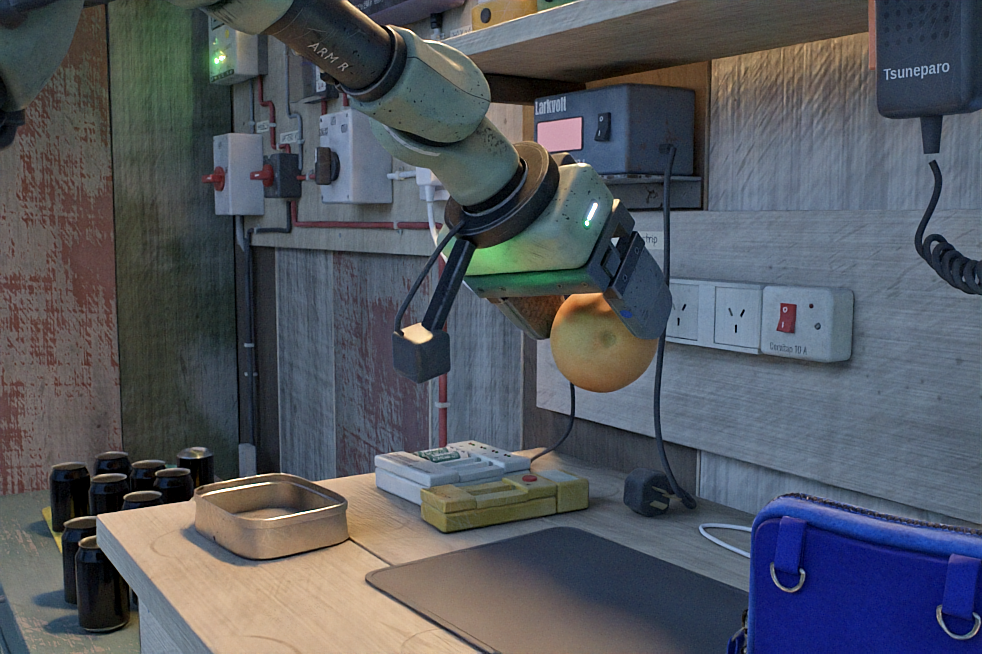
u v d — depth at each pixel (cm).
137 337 213.0
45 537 167.7
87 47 201.6
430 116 47.6
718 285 92.6
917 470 80.1
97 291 207.6
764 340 88.3
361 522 94.1
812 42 88.9
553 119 104.9
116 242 208.7
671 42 88.5
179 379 219.0
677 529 92.2
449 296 52.4
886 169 83.4
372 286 166.6
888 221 81.0
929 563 34.5
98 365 209.2
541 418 128.0
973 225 74.9
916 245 55.7
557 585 77.0
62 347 204.9
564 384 119.5
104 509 158.0
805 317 84.3
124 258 209.9
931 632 34.5
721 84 98.4
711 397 99.1
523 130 123.5
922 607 34.7
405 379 158.6
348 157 148.9
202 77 215.2
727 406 97.4
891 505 85.0
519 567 81.0
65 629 129.9
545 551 84.9
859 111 85.3
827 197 88.6
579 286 54.1
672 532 91.3
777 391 92.0
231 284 223.5
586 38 86.8
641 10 75.5
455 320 144.4
